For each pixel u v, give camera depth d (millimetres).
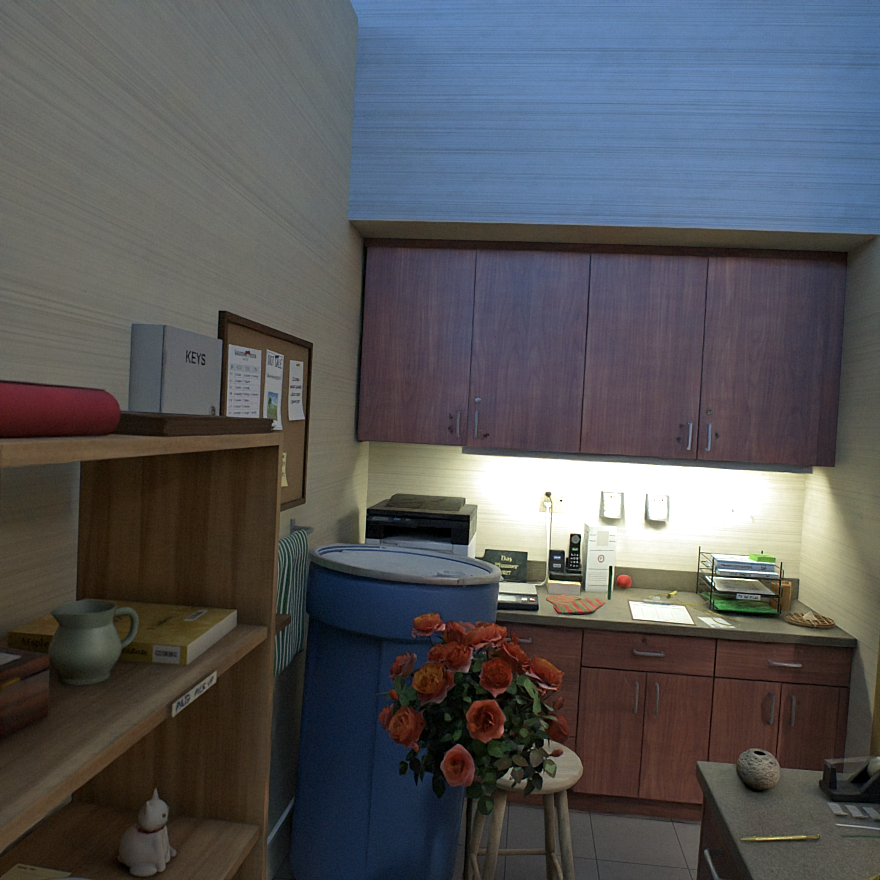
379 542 2877
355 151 2816
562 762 2072
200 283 1628
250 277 1909
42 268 1101
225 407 1775
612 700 2740
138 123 1338
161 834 1041
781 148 2642
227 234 1753
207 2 1573
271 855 2283
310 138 2324
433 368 3053
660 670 2717
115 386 1317
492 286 3019
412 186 2795
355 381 3097
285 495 2252
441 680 1530
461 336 3038
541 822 2725
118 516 1186
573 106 2721
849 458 2776
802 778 1511
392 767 2095
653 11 2681
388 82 2796
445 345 3046
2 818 581
